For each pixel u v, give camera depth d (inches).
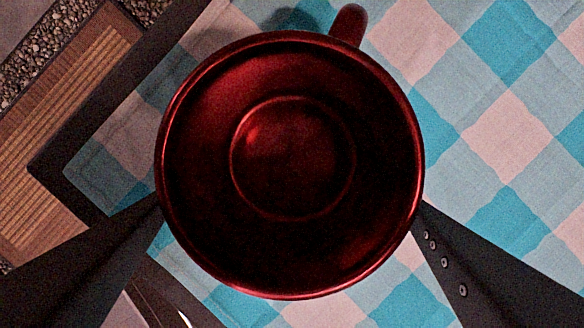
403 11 6.95
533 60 7.01
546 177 7.23
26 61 42.56
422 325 7.55
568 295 2.75
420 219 4.18
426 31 7.01
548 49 6.98
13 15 41.73
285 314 7.60
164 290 7.63
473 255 3.30
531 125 7.14
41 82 42.22
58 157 7.40
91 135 7.35
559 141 7.16
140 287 11.71
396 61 7.07
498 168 7.24
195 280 7.57
